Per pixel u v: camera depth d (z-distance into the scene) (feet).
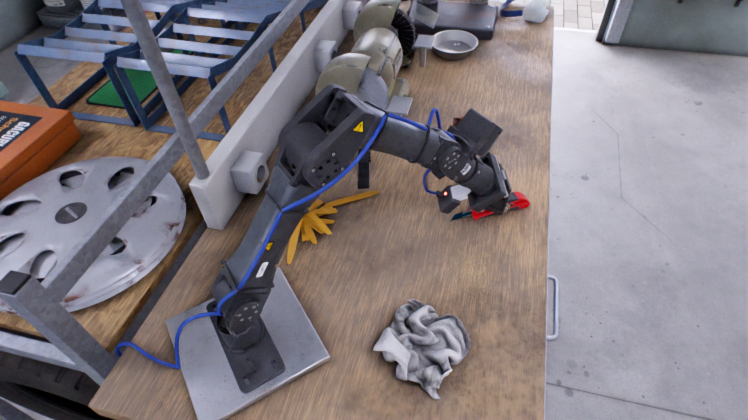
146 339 2.729
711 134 8.425
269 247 2.206
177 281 2.999
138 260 2.962
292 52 4.087
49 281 2.303
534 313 2.770
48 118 3.809
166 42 4.022
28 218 3.171
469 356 2.600
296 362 2.556
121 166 3.521
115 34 4.131
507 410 2.398
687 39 10.181
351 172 3.650
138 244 3.020
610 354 5.683
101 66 4.849
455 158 2.600
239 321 2.346
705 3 9.620
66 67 10.664
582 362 5.625
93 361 2.611
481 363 2.571
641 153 8.136
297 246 3.164
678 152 8.125
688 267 6.507
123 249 3.006
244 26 5.326
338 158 2.043
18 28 11.613
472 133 2.724
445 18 5.119
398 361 2.407
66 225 3.089
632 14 10.092
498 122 4.027
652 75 9.769
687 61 10.092
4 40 11.338
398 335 2.634
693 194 7.441
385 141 2.238
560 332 5.896
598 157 8.098
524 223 3.245
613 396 5.345
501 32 5.105
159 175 2.937
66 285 2.391
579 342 5.798
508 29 5.147
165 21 4.315
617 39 10.323
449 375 2.530
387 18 4.038
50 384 3.401
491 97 4.282
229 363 2.530
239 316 2.323
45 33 11.818
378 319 2.772
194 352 2.614
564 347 5.759
